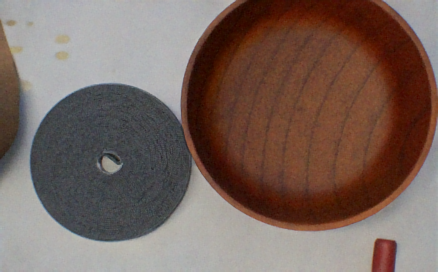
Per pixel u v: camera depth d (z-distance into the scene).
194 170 0.566
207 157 0.520
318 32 0.551
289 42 0.552
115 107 0.551
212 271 0.564
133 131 0.551
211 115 0.547
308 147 0.552
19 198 0.566
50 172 0.550
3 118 0.529
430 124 0.500
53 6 0.569
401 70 0.534
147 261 0.565
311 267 0.564
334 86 0.553
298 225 0.498
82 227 0.550
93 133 0.551
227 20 0.508
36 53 0.568
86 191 0.550
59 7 0.569
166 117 0.552
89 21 0.569
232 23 0.520
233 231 0.565
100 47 0.569
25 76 0.568
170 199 0.550
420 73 0.509
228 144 0.549
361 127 0.551
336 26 0.549
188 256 0.565
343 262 0.565
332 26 0.549
